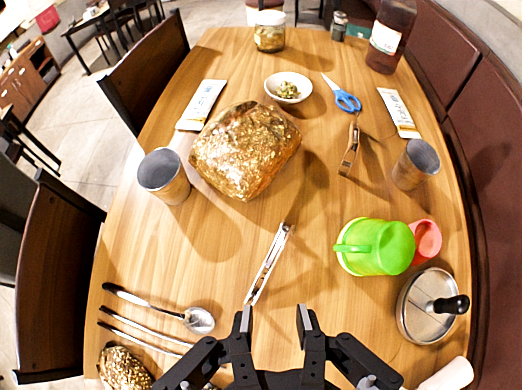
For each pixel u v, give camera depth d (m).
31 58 1.525
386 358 0.235
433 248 0.256
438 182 0.356
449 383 0.156
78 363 0.234
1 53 0.928
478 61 0.461
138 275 0.300
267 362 0.247
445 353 0.218
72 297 0.277
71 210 0.302
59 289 0.248
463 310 0.173
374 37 0.429
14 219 0.540
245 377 0.088
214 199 0.354
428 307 0.246
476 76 0.477
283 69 0.499
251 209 0.345
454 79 0.616
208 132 0.320
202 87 0.461
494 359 0.255
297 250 0.316
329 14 1.838
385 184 0.357
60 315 0.234
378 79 0.489
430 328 0.236
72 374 0.202
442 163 0.376
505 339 0.252
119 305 0.277
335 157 0.382
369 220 0.259
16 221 0.558
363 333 0.257
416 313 0.250
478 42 0.427
